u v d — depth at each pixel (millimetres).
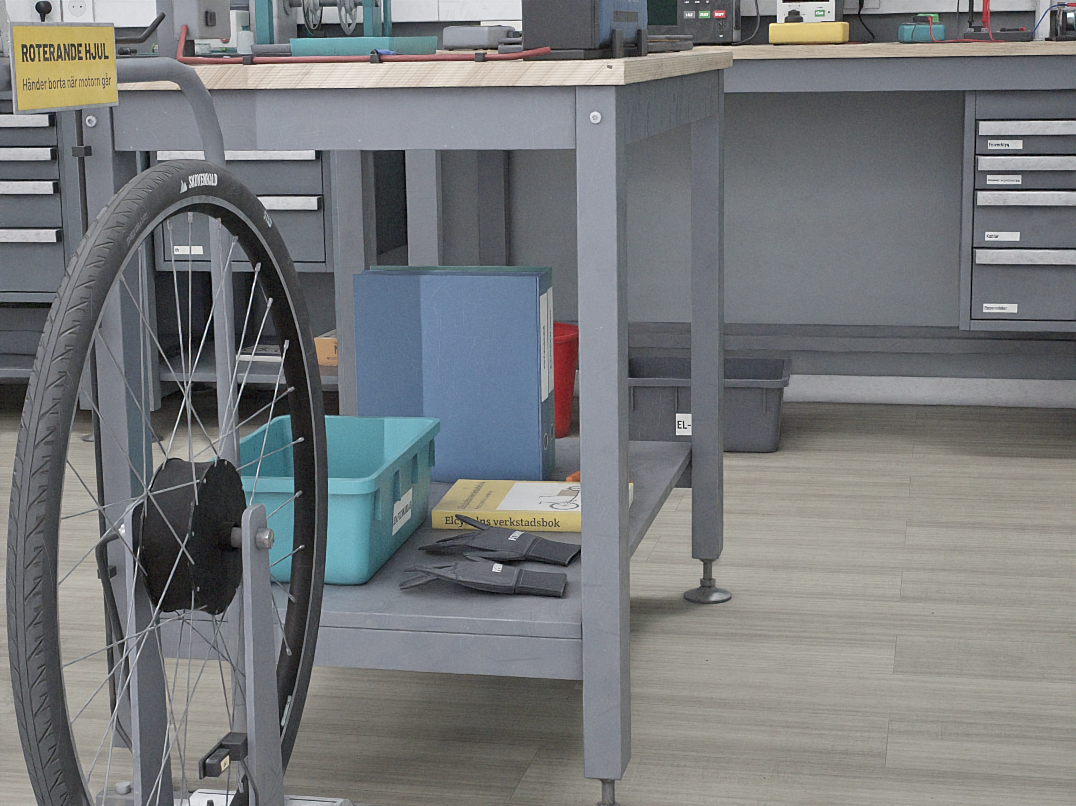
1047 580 3266
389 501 2451
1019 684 2749
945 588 3229
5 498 3982
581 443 2156
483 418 2887
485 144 2121
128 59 1865
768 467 4152
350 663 2278
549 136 2104
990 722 2600
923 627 3020
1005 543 3506
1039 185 3999
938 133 4699
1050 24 4598
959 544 3504
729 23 4430
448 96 2119
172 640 2322
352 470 2718
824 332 4737
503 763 2482
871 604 3145
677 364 4561
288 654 2023
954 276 4756
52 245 4515
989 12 4164
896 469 4113
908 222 4754
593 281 2118
